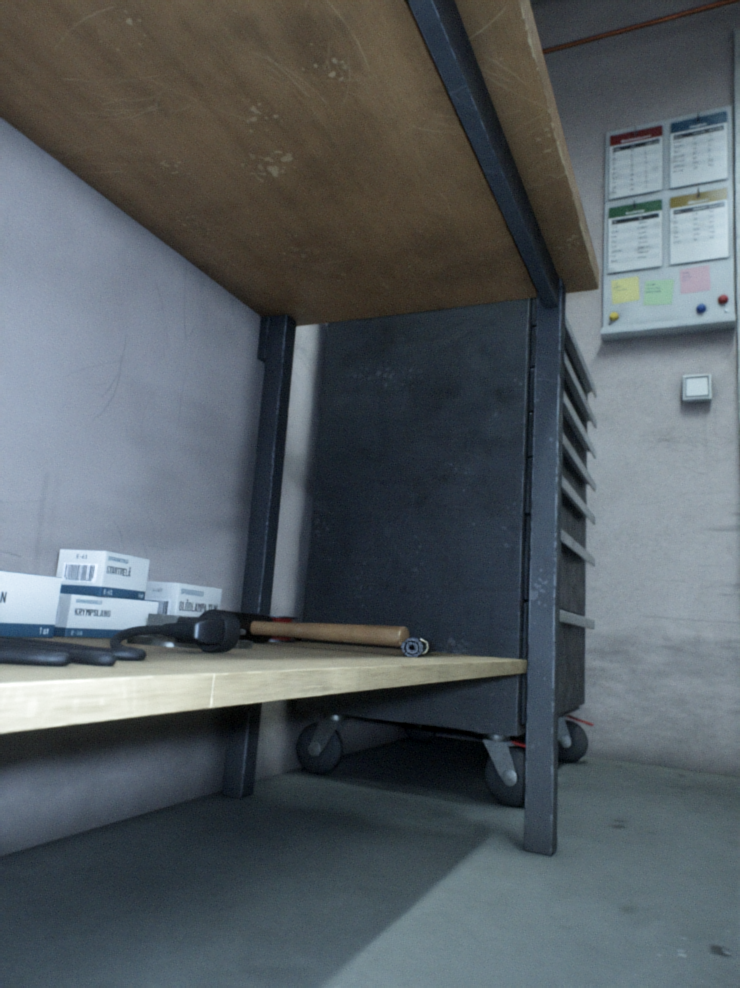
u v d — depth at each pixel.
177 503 1.193
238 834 1.034
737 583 1.932
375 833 1.085
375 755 1.754
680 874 1.001
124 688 0.335
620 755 1.962
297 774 1.471
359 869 0.920
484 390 1.441
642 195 2.230
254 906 0.780
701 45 2.262
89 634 0.811
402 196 1.003
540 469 1.147
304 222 1.084
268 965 0.650
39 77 0.833
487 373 1.445
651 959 0.722
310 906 0.789
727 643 1.914
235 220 1.092
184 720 1.202
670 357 2.113
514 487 1.378
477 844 1.066
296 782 1.396
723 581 1.946
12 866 0.858
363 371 1.560
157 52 0.783
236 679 0.415
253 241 1.148
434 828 1.136
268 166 0.959
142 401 1.122
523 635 1.345
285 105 0.846
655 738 1.937
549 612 1.099
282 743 1.478
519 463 1.383
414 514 1.448
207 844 0.980
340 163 0.942
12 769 0.906
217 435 1.294
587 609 2.067
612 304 2.200
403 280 1.240
